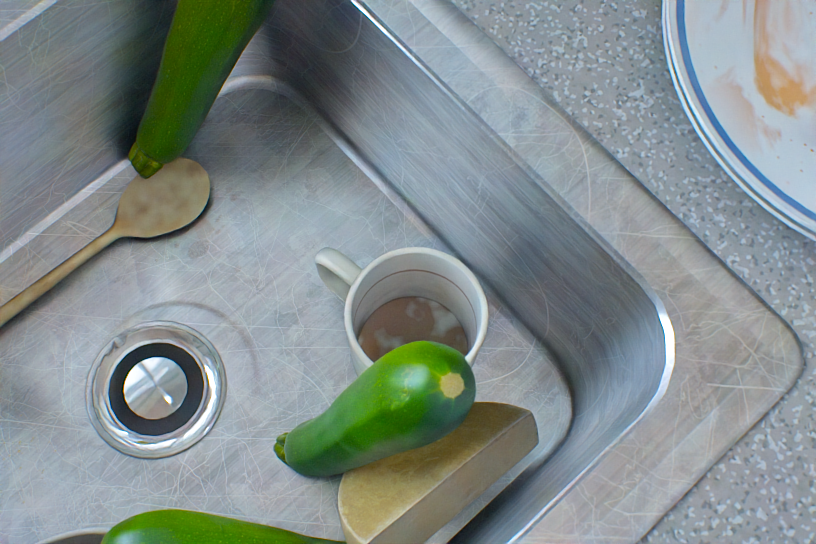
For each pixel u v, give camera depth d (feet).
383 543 1.827
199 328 2.215
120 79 2.116
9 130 1.987
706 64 1.708
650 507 1.556
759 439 1.604
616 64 1.803
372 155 2.279
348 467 1.904
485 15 1.828
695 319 1.654
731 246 1.702
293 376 2.186
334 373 2.190
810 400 1.624
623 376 1.859
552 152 1.740
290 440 2.016
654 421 1.602
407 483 1.912
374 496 1.902
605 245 1.697
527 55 1.805
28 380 2.173
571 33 1.820
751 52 1.757
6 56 1.836
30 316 2.216
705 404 1.611
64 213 2.290
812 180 1.658
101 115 2.159
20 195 2.161
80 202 2.299
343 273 1.975
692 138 1.761
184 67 2.022
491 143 1.771
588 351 2.025
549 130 1.750
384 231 2.291
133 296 2.234
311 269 2.260
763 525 1.563
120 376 2.178
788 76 1.750
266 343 2.207
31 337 2.202
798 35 1.775
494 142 1.759
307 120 2.371
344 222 2.296
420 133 1.986
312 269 2.260
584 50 1.810
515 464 2.032
